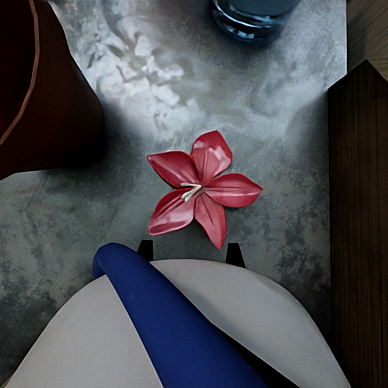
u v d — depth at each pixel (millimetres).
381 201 127
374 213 132
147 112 172
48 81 84
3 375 178
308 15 172
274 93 173
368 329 140
